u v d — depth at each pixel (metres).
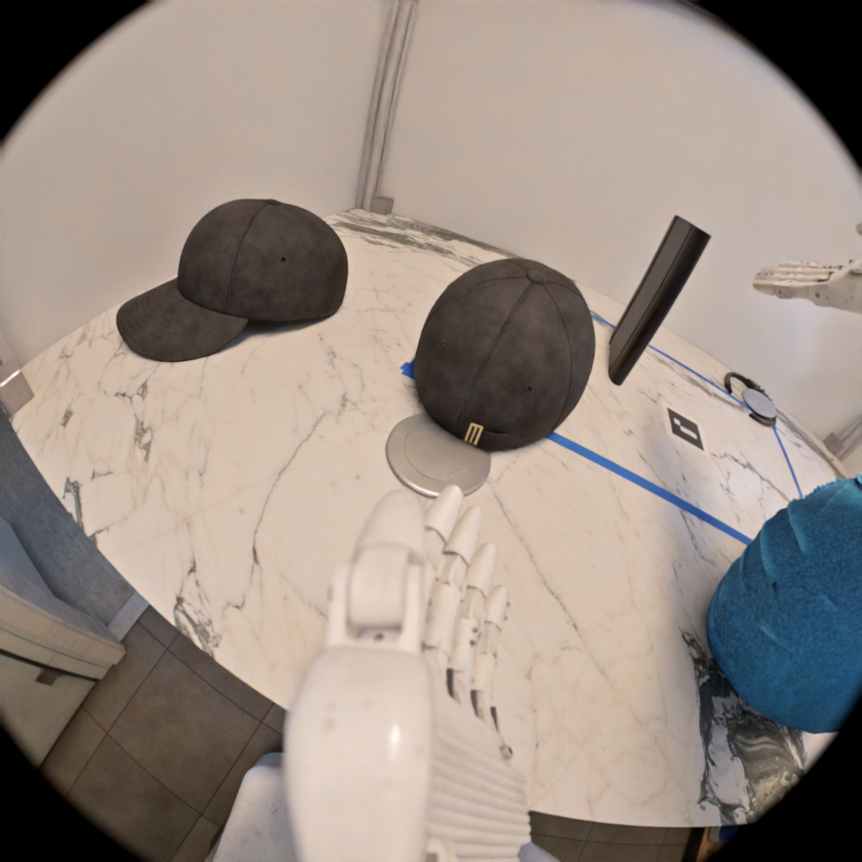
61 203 0.210
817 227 0.351
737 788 0.120
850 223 0.298
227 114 0.329
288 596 0.193
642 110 0.407
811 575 0.133
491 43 0.423
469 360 0.256
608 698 0.178
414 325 0.416
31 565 0.626
